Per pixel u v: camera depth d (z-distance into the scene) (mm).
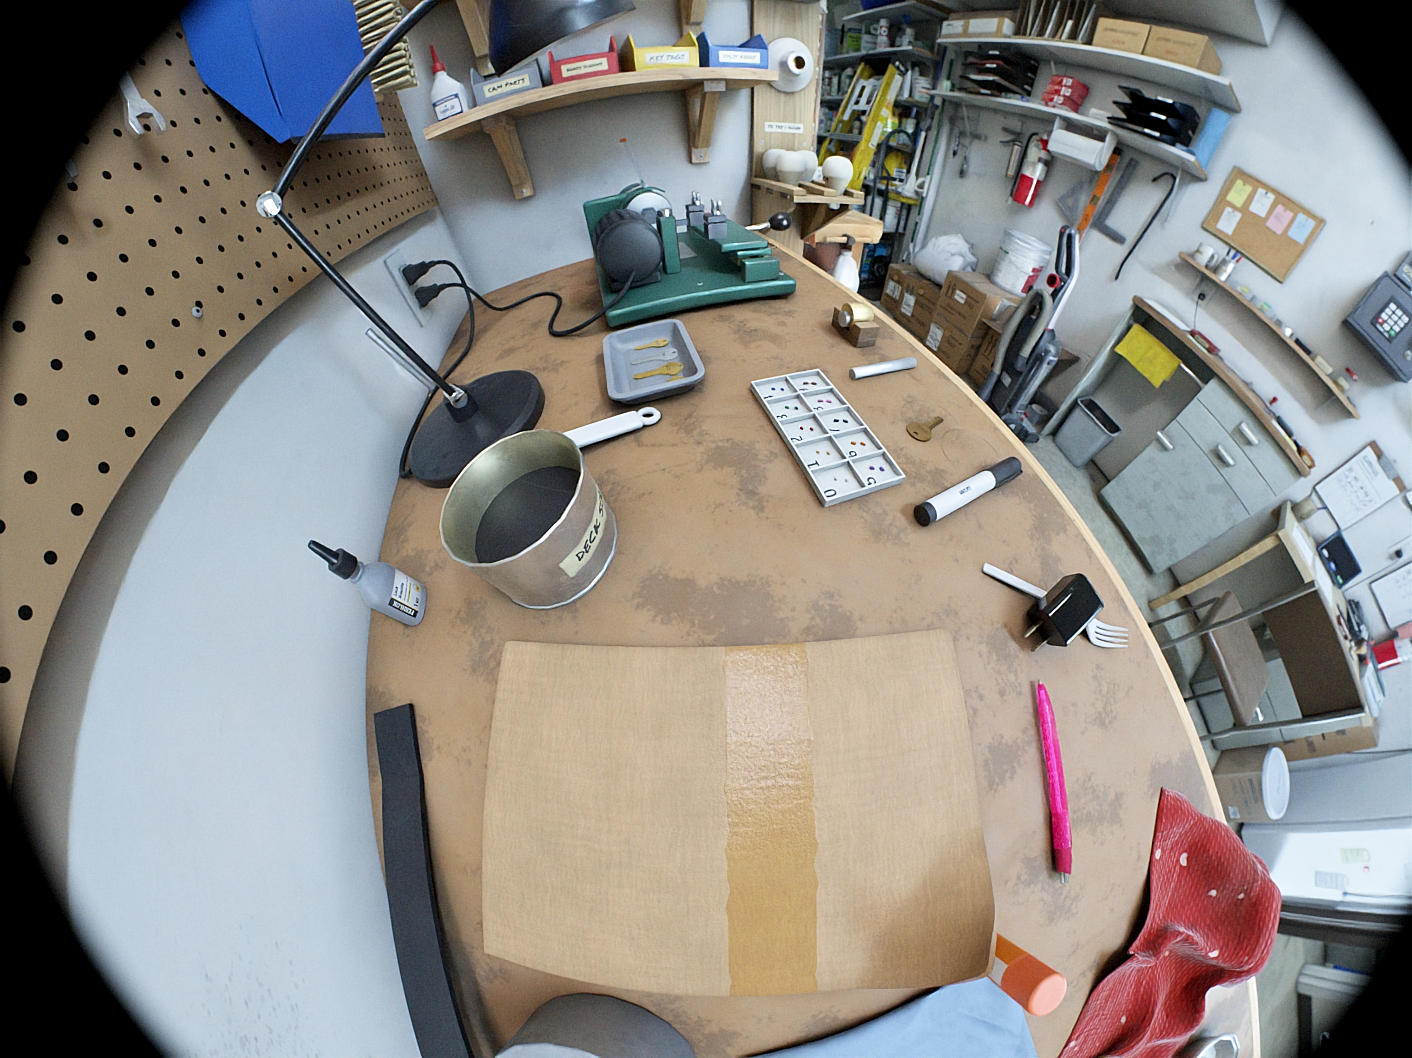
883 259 2291
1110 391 1252
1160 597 1006
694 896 135
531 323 437
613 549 240
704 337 379
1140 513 1107
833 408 300
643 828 154
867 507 258
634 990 106
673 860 146
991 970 71
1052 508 257
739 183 572
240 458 108
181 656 54
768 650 204
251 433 116
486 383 329
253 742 82
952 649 199
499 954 106
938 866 133
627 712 187
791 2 231
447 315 438
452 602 223
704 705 189
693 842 151
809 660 200
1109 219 820
